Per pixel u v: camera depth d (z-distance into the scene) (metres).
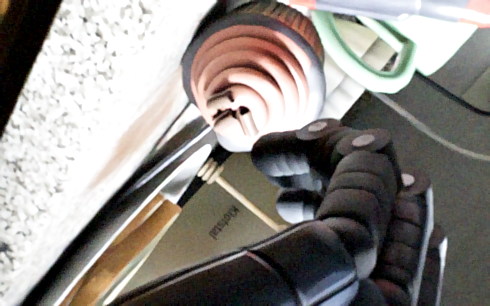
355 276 0.163
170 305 0.152
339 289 0.161
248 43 0.341
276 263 0.159
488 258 1.027
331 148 0.206
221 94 0.339
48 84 0.327
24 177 0.360
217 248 0.781
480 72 0.916
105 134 0.344
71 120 0.331
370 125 1.010
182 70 0.366
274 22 0.343
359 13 0.337
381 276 0.182
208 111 0.347
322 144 0.210
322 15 0.418
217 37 0.349
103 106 0.320
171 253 0.754
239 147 0.635
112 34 0.300
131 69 0.307
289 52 0.345
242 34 0.346
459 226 1.023
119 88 0.313
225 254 0.163
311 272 0.159
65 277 0.481
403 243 0.193
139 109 0.368
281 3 0.372
